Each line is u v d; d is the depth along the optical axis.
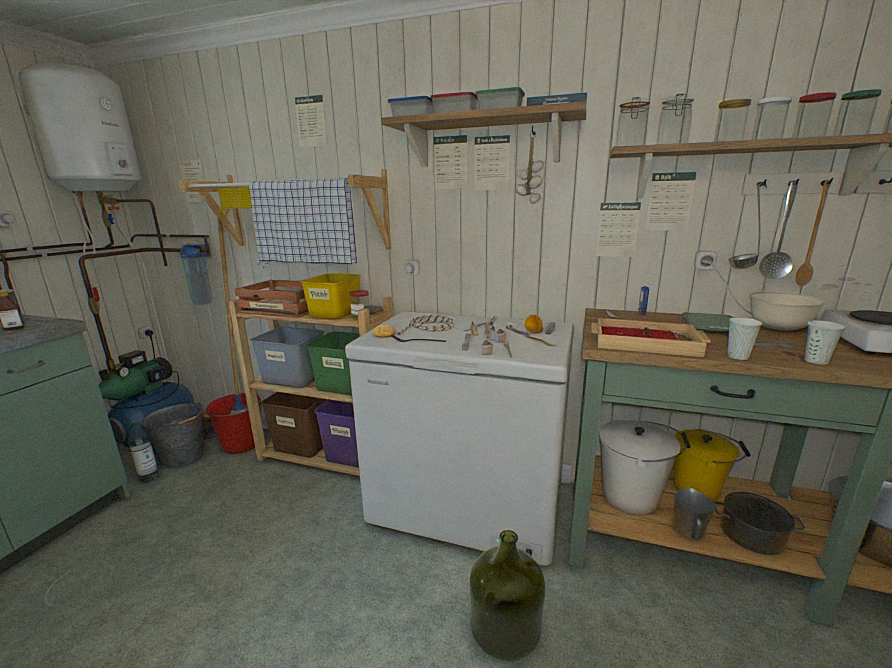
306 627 1.418
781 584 1.547
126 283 2.488
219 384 2.682
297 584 1.577
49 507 1.719
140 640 1.384
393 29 1.730
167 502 2.017
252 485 2.128
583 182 1.685
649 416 1.889
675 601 1.488
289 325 2.364
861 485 1.233
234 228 2.279
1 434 1.555
